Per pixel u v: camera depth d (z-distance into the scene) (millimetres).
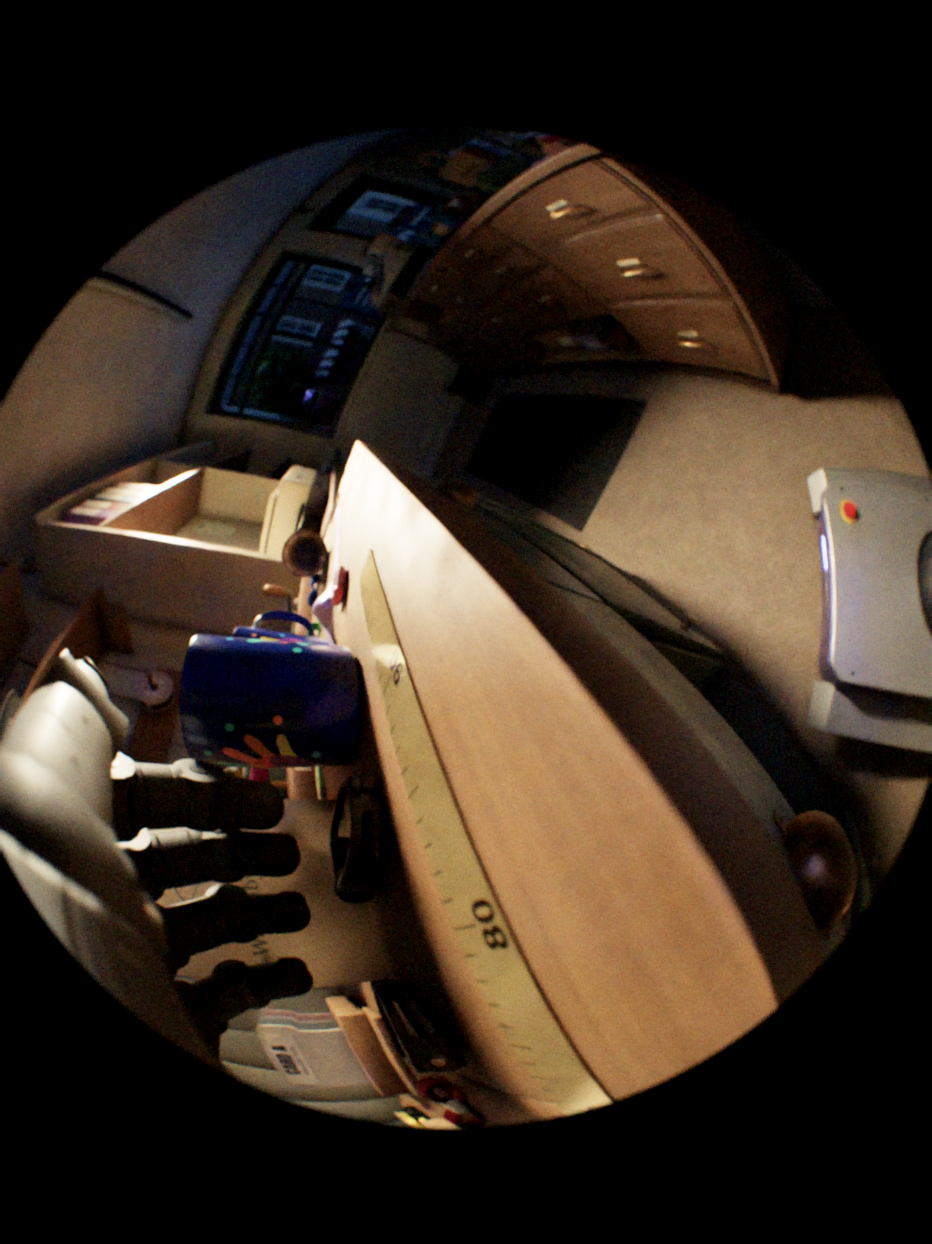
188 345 962
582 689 53
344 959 94
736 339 306
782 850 53
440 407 2284
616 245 243
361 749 163
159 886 55
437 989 63
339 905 125
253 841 104
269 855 103
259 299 1191
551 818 51
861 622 181
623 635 185
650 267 263
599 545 1054
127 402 716
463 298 821
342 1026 85
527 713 63
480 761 73
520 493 1498
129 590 566
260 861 99
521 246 392
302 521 811
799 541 429
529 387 1527
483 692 77
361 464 369
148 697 453
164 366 863
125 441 884
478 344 1306
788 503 447
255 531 1363
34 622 313
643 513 894
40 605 356
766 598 525
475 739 76
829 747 295
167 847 69
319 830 164
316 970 81
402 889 98
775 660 488
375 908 121
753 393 461
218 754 127
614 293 450
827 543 251
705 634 682
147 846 60
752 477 540
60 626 398
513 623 71
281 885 120
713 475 658
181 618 689
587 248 303
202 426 1640
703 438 670
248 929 75
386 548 175
